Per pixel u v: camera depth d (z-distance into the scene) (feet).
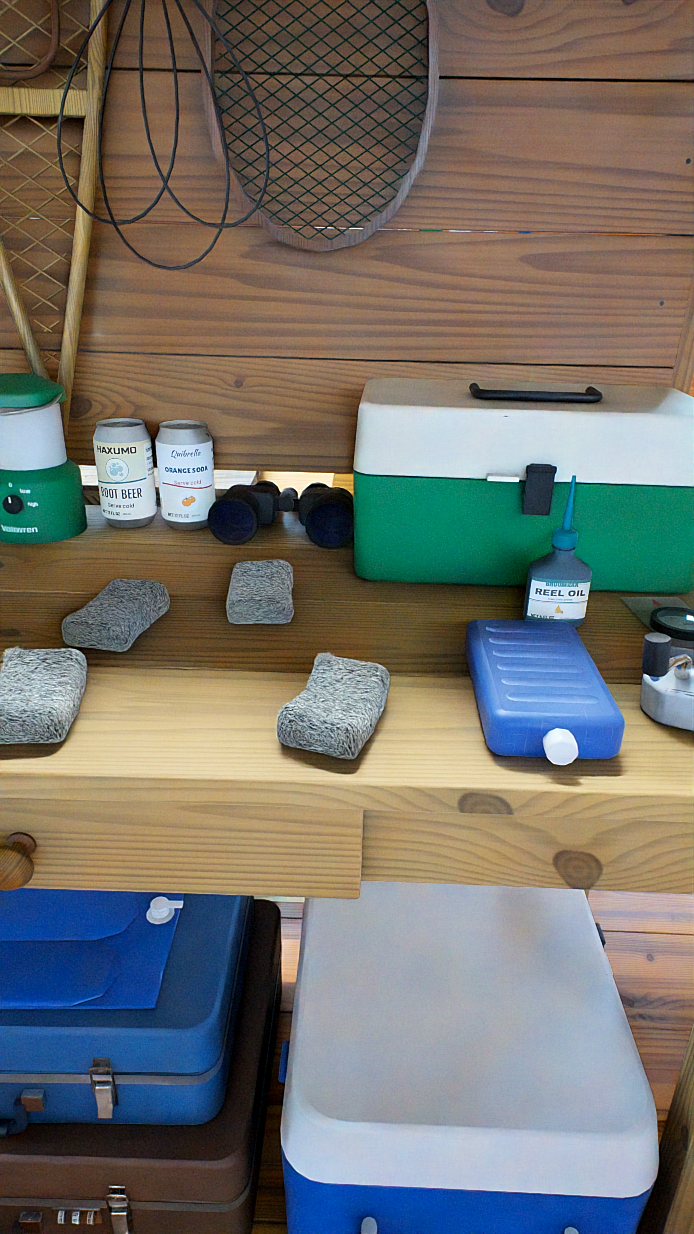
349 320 3.065
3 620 2.326
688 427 2.382
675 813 1.662
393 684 2.035
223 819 1.739
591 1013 2.586
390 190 2.875
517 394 2.522
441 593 2.593
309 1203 2.348
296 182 2.842
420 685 2.033
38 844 1.782
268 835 1.755
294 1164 2.314
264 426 3.246
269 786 1.660
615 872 1.863
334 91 2.754
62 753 1.724
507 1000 2.621
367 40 2.692
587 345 3.082
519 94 2.745
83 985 2.798
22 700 1.745
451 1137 2.232
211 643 2.222
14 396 2.722
